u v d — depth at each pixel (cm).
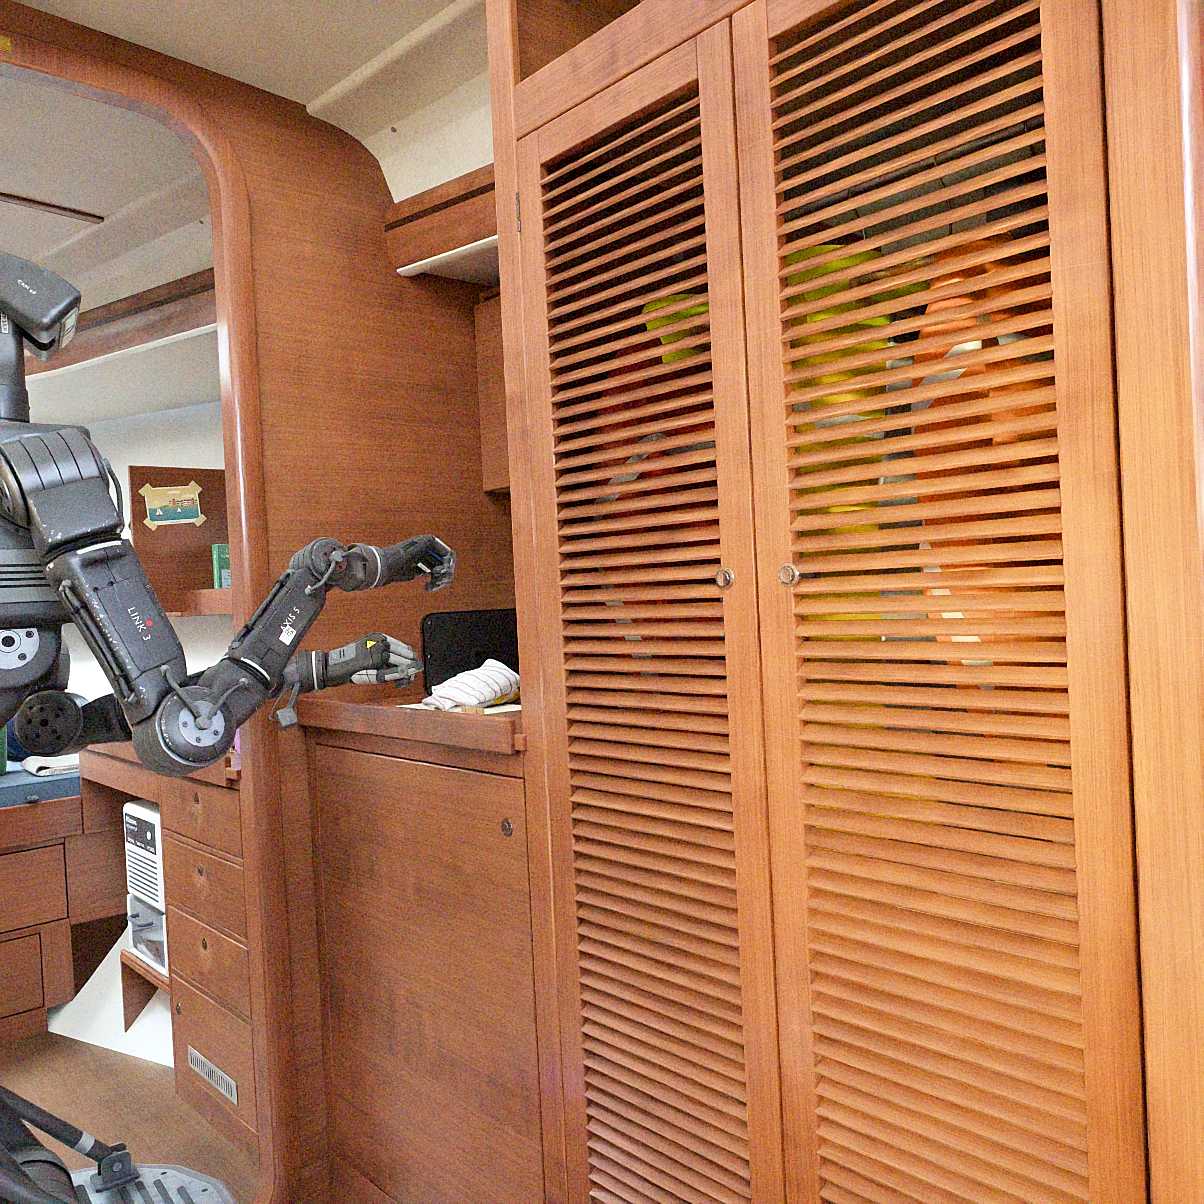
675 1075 118.7
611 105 117.7
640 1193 124.1
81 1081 237.9
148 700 111.2
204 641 312.5
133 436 349.7
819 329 97.9
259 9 158.5
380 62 171.3
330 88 180.9
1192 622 69.2
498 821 140.7
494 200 176.8
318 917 182.9
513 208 132.1
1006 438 101.7
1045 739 118.4
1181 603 69.7
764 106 101.6
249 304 176.9
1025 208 107.7
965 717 89.7
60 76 157.6
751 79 102.7
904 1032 95.1
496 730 137.3
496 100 133.6
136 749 114.2
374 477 193.9
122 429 353.7
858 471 96.2
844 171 156.8
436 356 203.9
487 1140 146.4
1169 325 69.4
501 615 191.7
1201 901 69.6
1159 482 70.3
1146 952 72.4
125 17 159.3
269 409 180.1
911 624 93.0
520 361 132.5
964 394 97.5
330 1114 183.0
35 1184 119.4
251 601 176.0
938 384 90.4
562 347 126.0
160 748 110.8
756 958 107.5
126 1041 254.4
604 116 118.7
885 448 93.3
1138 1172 79.8
